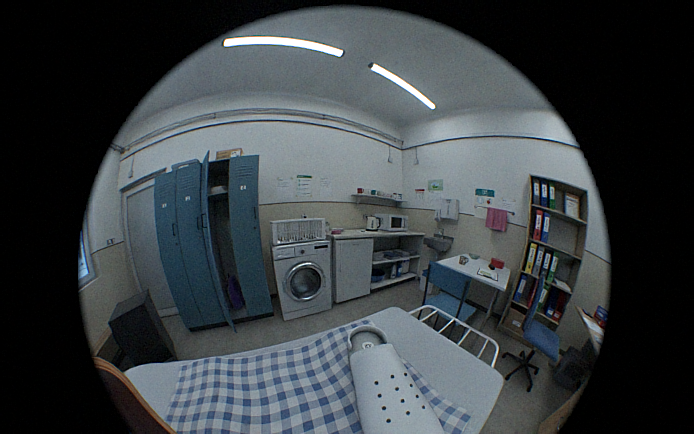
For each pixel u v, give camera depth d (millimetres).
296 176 1779
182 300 1089
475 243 1726
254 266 1456
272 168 1590
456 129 1333
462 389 177
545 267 713
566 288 456
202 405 125
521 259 1091
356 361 209
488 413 113
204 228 1013
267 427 134
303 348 299
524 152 641
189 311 1157
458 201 1776
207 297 1255
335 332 350
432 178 2070
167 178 657
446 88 767
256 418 143
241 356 254
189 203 903
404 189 2651
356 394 181
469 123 1104
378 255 2440
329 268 1763
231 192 1107
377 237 2737
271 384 208
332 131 1731
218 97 709
